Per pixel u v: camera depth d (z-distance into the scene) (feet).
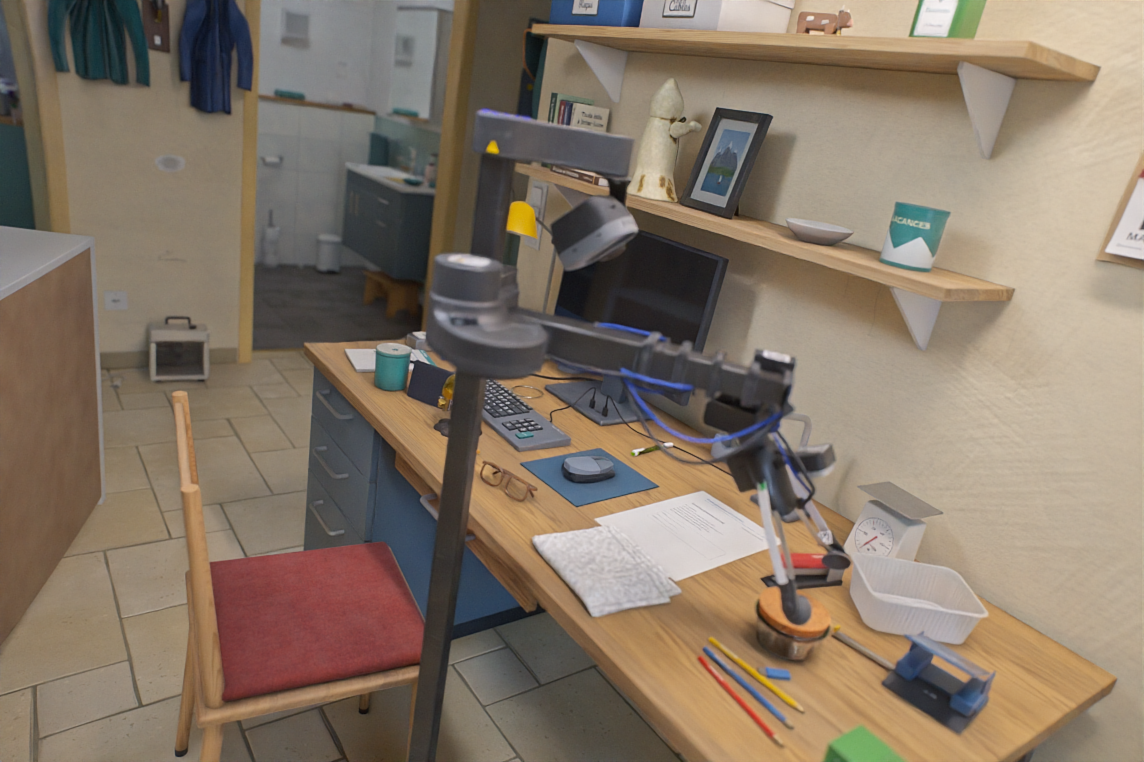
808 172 5.350
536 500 4.700
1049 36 4.114
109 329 11.178
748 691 3.402
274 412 10.901
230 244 11.709
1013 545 4.430
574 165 3.290
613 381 6.434
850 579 4.453
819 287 5.341
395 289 15.978
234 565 5.027
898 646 3.912
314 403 6.759
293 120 17.739
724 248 6.006
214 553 7.647
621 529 4.537
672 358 3.119
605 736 6.252
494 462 5.093
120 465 8.898
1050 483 4.250
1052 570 4.275
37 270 6.058
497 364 2.868
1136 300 3.879
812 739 3.192
